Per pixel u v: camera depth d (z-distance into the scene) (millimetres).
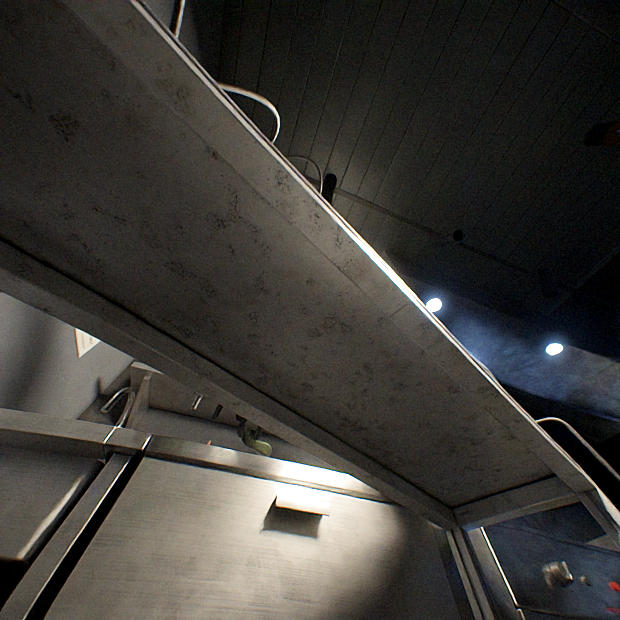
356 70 1468
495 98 1531
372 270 295
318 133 1619
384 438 529
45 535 500
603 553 850
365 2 1344
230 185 285
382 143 1643
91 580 428
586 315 2472
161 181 283
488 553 695
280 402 474
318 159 1692
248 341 400
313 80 1490
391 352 408
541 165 1705
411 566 595
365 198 1814
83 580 426
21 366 849
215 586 465
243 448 1368
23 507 512
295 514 589
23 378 871
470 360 375
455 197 1805
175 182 284
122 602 422
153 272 340
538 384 2640
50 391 1002
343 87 1505
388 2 1344
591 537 1754
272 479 650
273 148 266
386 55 1437
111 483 548
